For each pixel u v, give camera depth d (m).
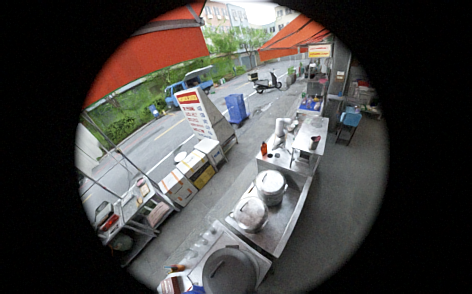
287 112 3.746
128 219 1.256
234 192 2.084
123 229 1.658
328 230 1.212
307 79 3.692
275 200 1.090
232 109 3.961
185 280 0.679
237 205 1.071
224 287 0.339
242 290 0.321
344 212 1.283
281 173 1.208
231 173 2.435
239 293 0.315
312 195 1.635
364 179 1.474
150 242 1.659
